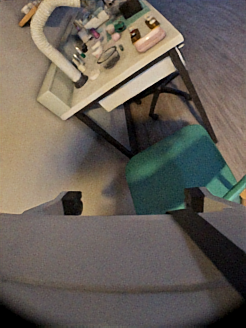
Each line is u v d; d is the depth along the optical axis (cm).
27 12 85.4
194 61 161.9
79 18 152.7
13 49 74.2
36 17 61.1
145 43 68.8
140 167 78.4
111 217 8.1
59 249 6.1
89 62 95.8
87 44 118.2
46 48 70.4
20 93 67.5
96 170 87.2
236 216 7.3
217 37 160.3
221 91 128.1
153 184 70.4
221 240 5.4
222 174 57.0
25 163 56.3
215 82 135.5
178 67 70.1
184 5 233.5
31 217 8.3
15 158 54.0
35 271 5.1
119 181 100.9
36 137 65.1
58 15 136.1
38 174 58.7
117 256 5.8
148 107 166.4
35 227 7.4
